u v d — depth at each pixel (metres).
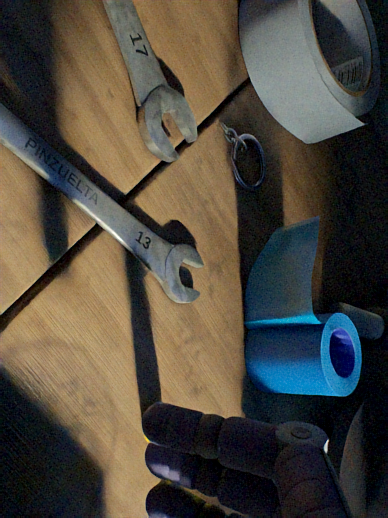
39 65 0.240
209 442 0.182
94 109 0.259
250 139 0.340
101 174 0.257
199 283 0.297
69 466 0.226
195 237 0.299
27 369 0.218
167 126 0.294
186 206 0.297
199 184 0.307
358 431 0.341
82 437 0.232
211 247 0.308
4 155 0.222
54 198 0.237
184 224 0.294
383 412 0.367
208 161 0.315
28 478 0.212
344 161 0.439
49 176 0.230
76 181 0.239
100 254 0.251
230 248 0.320
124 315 0.257
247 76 0.356
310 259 0.293
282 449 0.172
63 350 0.231
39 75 0.239
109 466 0.240
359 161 0.459
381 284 0.456
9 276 0.217
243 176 0.338
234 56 0.347
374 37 0.399
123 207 0.266
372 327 0.390
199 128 0.318
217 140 0.324
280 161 0.371
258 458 0.174
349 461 0.329
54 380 0.226
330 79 0.340
